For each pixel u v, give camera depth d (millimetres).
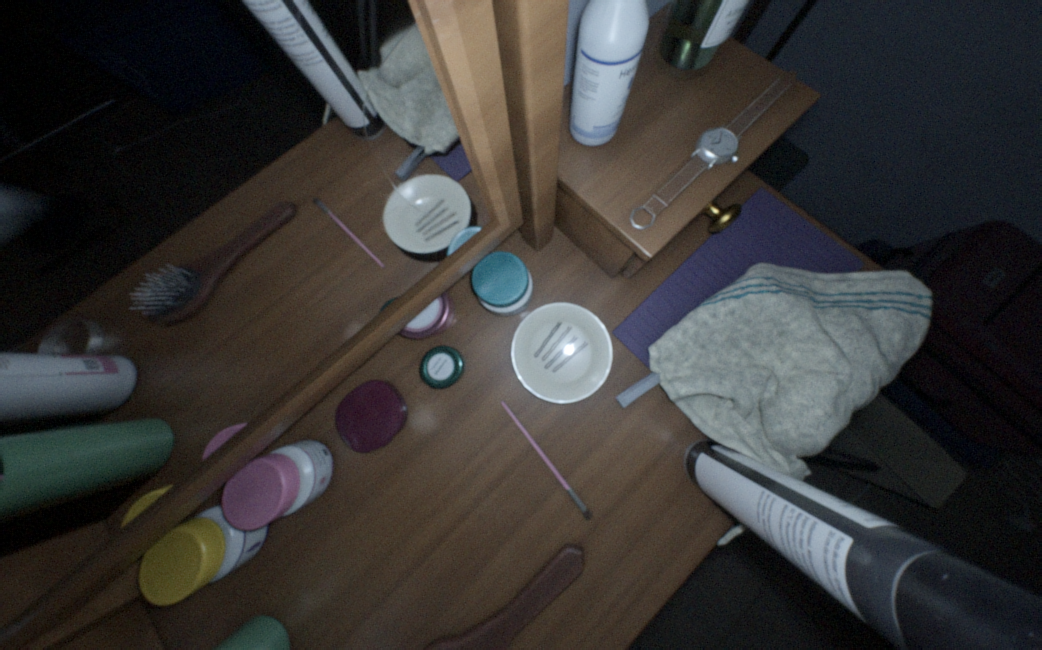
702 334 272
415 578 255
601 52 165
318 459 263
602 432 275
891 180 819
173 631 254
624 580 248
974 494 888
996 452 695
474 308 308
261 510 224
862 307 260
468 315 307
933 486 616
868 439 750
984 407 611
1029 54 548
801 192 1017
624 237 221
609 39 159
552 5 105
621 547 253
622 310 300
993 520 871
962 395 630
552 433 277
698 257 307
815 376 236
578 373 284
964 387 616
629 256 244
